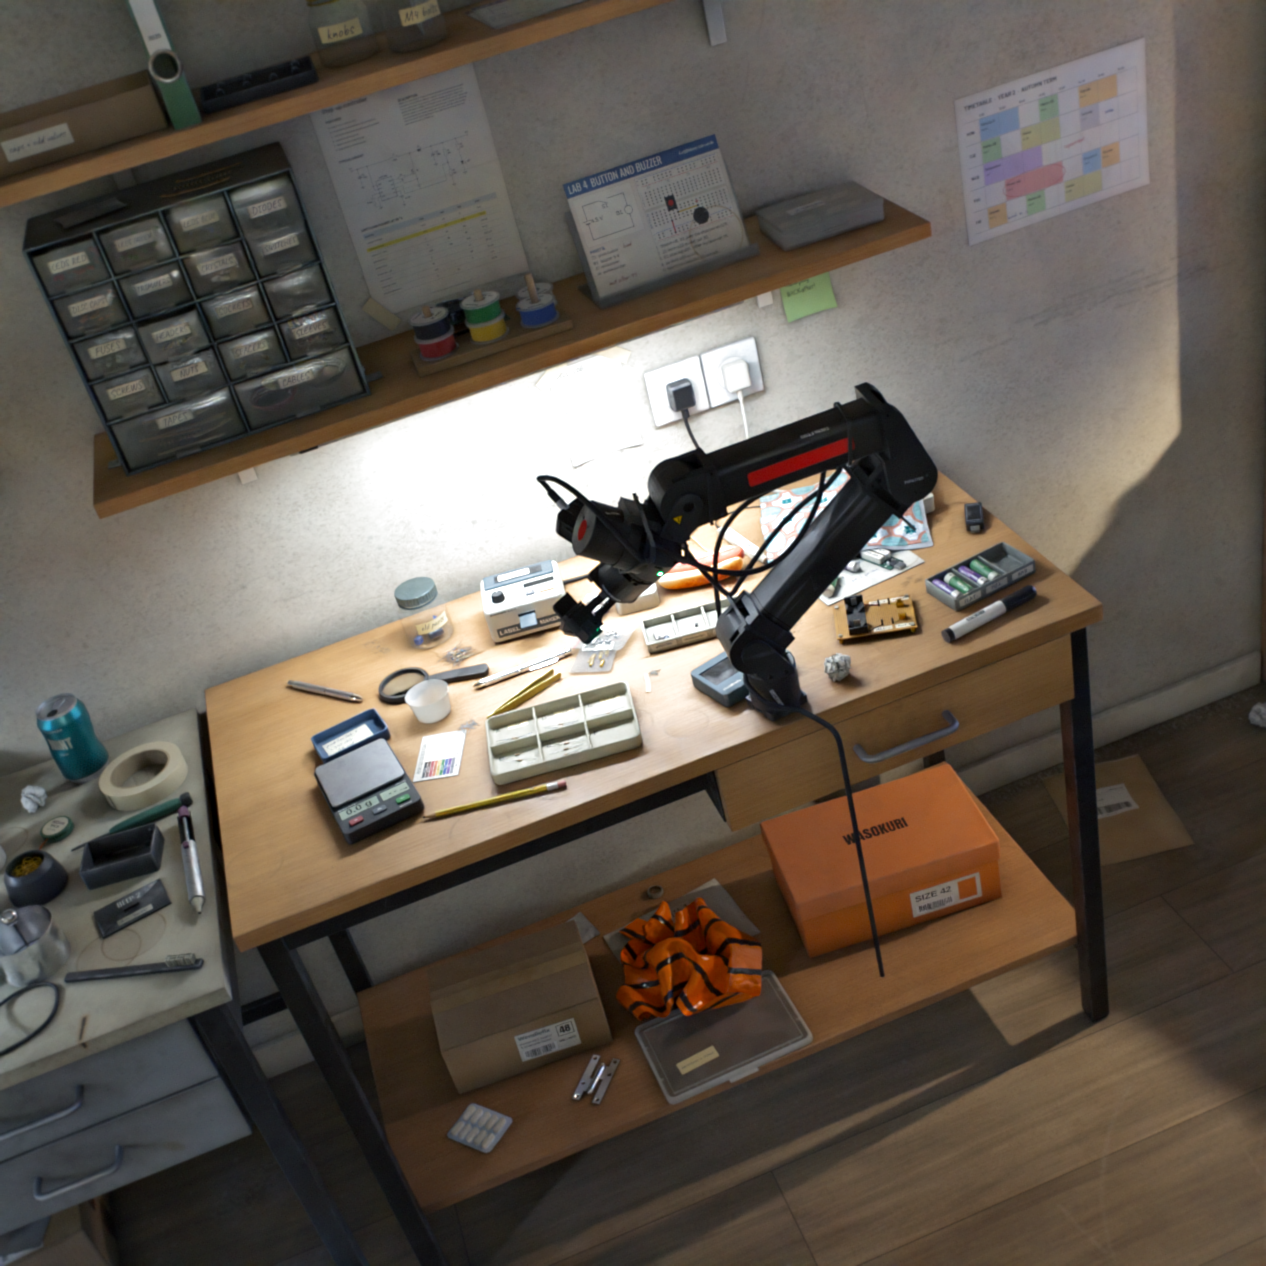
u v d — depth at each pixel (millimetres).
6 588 1962
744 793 1775
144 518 1972
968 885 2222
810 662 1829
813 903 2172
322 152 1814
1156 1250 1910
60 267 1616
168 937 1703
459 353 1810
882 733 1794
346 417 1754
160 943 1697
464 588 2170
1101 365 2317
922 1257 1973
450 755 1835
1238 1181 1962
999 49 2014
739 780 1762
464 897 2452
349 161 1829
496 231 1927
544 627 2016
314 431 1745
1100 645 2608
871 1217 2038
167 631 2061
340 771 1817
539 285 1909
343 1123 2383
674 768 1719
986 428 2310
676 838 2529
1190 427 2431
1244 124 2185
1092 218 2185
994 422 2309
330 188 1839
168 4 1687
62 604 1996
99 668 2058
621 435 2124
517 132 1874
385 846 1719
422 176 1865
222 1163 2371
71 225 1626
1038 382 2297
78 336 1666
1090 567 2513
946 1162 2082
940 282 2160
